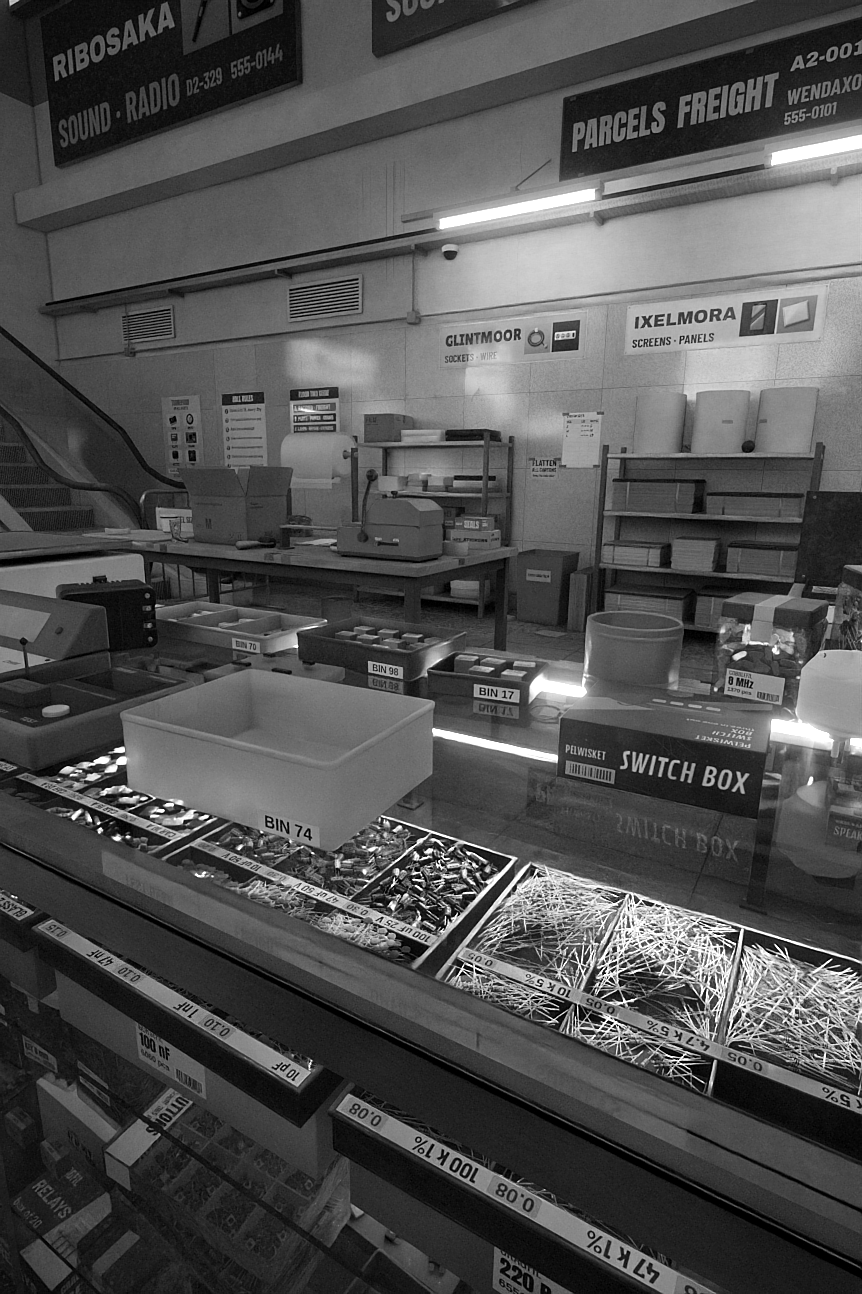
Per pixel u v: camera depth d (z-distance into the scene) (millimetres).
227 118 6644
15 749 430
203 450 7669
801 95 4331
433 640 703
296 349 6758
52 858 346
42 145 8038
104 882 326
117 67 7134
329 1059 264
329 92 5664
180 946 300
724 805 390
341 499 6833
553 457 5656
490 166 5458
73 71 7462
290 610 5923
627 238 5054
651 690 481
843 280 4453
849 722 428
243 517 2742
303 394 6813
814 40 4247
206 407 7520
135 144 7305
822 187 4415
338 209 6223
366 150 5972
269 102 6372
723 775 386
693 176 4766
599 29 4577
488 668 603
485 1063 226
